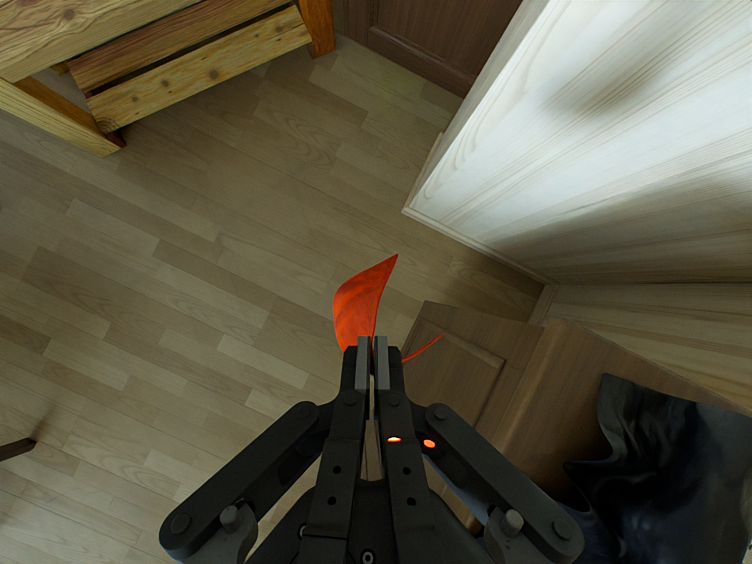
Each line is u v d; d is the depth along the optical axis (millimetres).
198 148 1151
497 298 1204
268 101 1163
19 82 803
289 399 1166
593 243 741
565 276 1055
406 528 88
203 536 94
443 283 1194
